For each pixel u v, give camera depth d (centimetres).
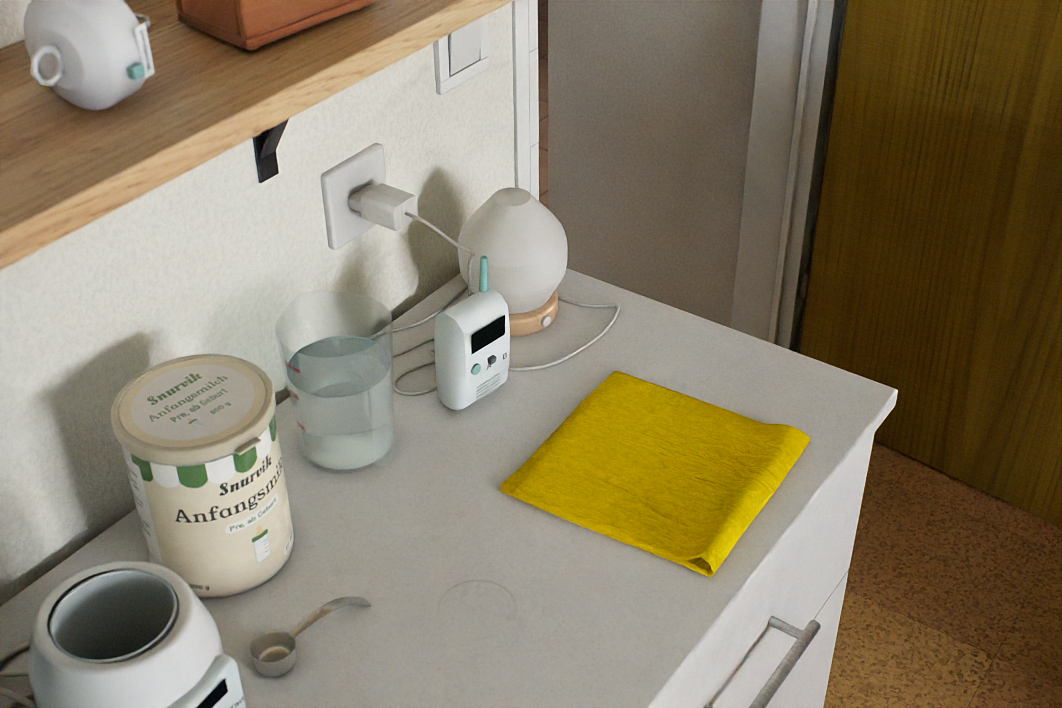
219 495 103.4
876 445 257.6
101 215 78.2
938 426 245.6
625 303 145.1
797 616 134.2
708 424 127.0
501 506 118.8
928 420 246.5
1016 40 201.6
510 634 106.5
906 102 219.0
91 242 106.8
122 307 112.0
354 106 128.3
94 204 77.5
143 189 80.2
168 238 113.8
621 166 272.7
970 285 227.0
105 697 87.7
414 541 115.2
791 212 246.1
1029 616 221.3
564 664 103.9
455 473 122.4
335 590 110.6
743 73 244.6
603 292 147.0
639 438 125.7
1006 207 215.6
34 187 77.0
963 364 235.5
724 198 261.3
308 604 109.3
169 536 105.9
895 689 209.1
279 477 108.9
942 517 241.0
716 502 118.1
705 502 118.3
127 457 103.5
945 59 210.9
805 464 123.1
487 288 126.9
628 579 111.3
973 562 231.6
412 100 135.6
